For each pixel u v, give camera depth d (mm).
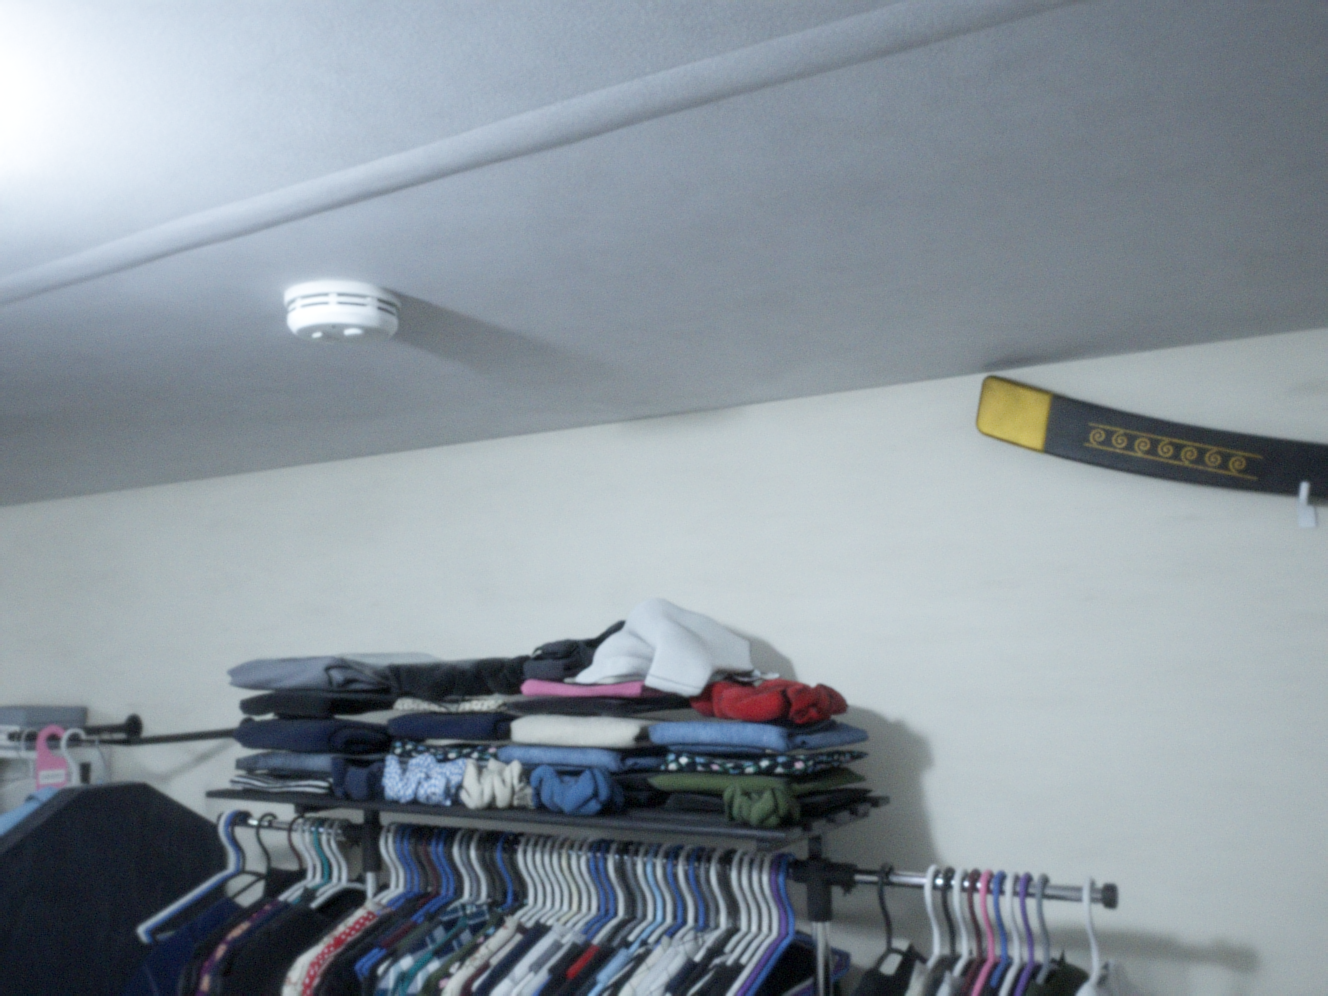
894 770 1920
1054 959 1611
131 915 2458
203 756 2783
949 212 1166
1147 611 1741
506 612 2353
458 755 1957
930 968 1552
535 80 871
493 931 1852
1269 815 1636
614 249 1255
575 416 2182
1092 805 1758
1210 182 1098
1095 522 1790
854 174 1064
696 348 1692
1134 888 1718
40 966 2283
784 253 1281
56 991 2306
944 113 942
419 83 871
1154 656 1731
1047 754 1798
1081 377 1818
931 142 998
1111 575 1772
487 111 920
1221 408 1712
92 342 1573
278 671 2092
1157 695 1725
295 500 2691
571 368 1798
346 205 1109
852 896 1938
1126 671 1749
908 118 950
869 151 1014
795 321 1559
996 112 942
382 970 1809
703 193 1102
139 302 1399
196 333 1543
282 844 2624
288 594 2678
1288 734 1632
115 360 1674
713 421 2147
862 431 1997
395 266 1293
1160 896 1699
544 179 1060
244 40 800
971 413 1903
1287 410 1667
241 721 2717
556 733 1846
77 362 1680
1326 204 1160
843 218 1177
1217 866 1664
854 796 1787
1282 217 1196
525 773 1892
